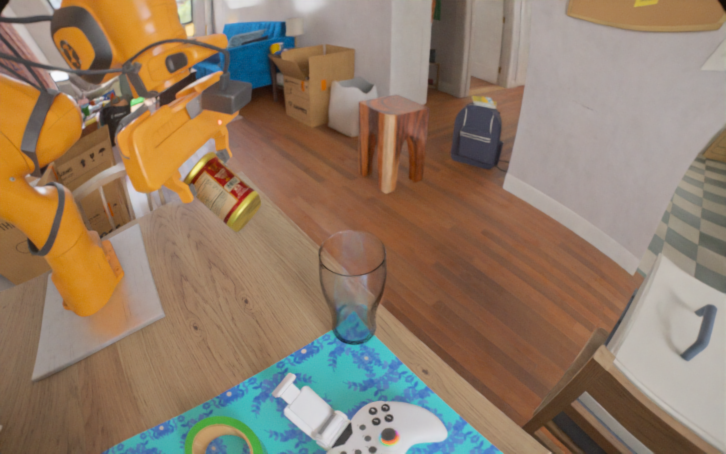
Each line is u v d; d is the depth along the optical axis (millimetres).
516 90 4163
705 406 374
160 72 285
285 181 2254
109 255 561
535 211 2035
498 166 2448
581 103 1500
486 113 2136
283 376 460
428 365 476
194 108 340
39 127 323
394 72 2597
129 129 287
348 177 2286
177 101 342
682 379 408
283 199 2099
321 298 569
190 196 380
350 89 2535
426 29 2847
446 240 1823
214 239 677
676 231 1930
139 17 241
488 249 1773
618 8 1054
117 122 2871
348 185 2212
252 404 424
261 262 629
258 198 426
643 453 428
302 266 623
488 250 1767
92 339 454
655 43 1019
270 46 3186
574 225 1871
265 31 3447
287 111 3146
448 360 1296
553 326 1389
